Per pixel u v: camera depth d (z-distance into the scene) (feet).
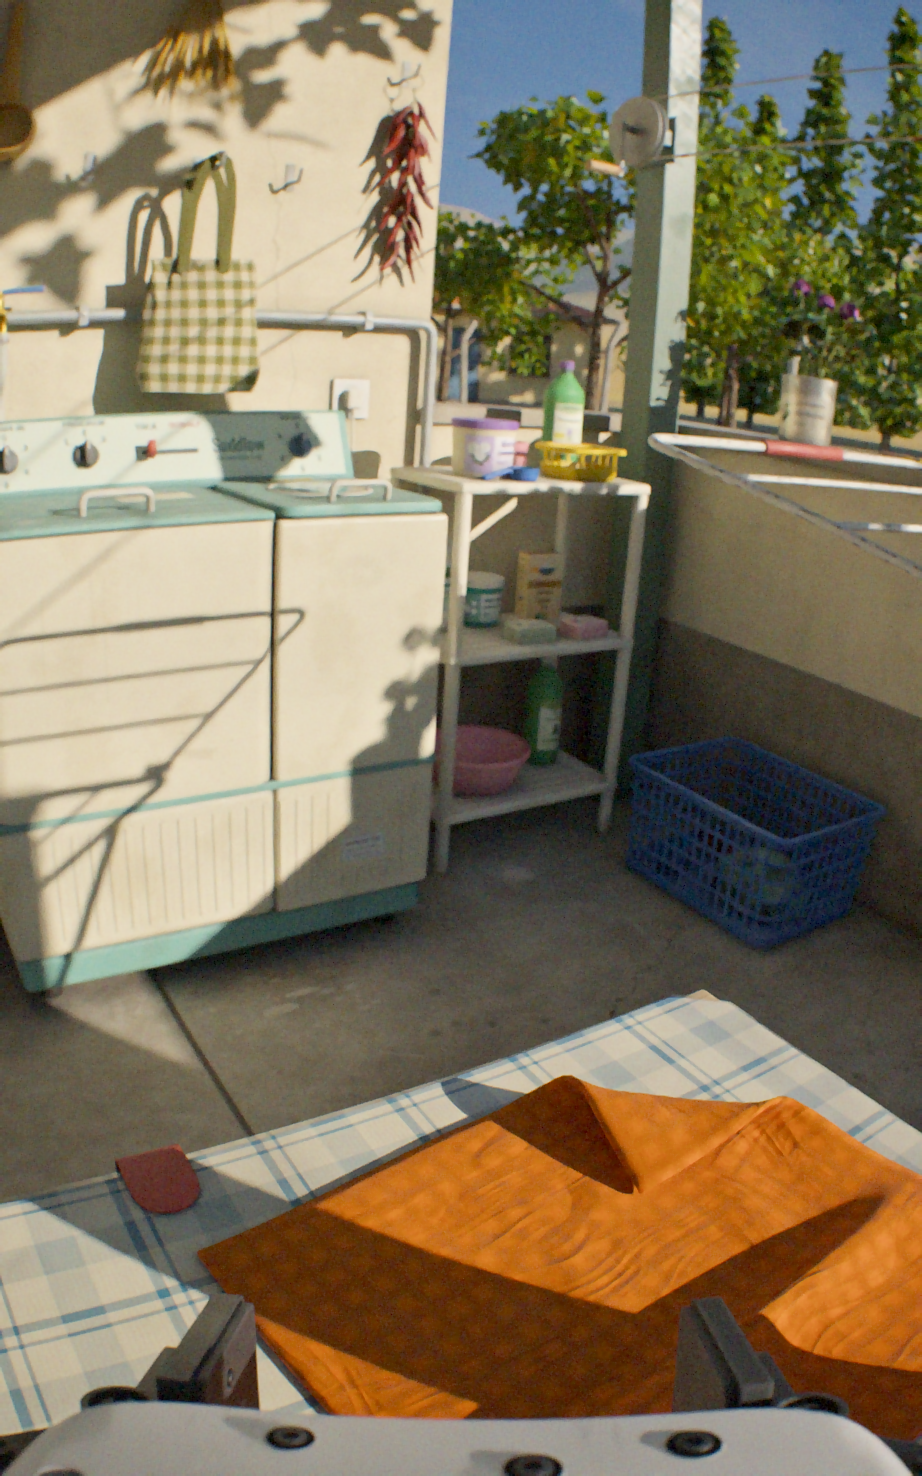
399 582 5.525
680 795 6.719
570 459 7.303
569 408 7.150
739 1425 0.306
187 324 5.665
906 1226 1.048
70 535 4.498
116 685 4.856
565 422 7.180
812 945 6.405
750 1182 1.170
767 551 7.266
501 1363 0.905
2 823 4.769
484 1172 1.182
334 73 5.850
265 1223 1.070
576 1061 1.415
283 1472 0.277
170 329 5.645
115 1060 4.905
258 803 5.510
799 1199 1.136
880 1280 0.988
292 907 5.857
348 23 5.740
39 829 4.876
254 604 5.115
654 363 7.286
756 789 7.547
